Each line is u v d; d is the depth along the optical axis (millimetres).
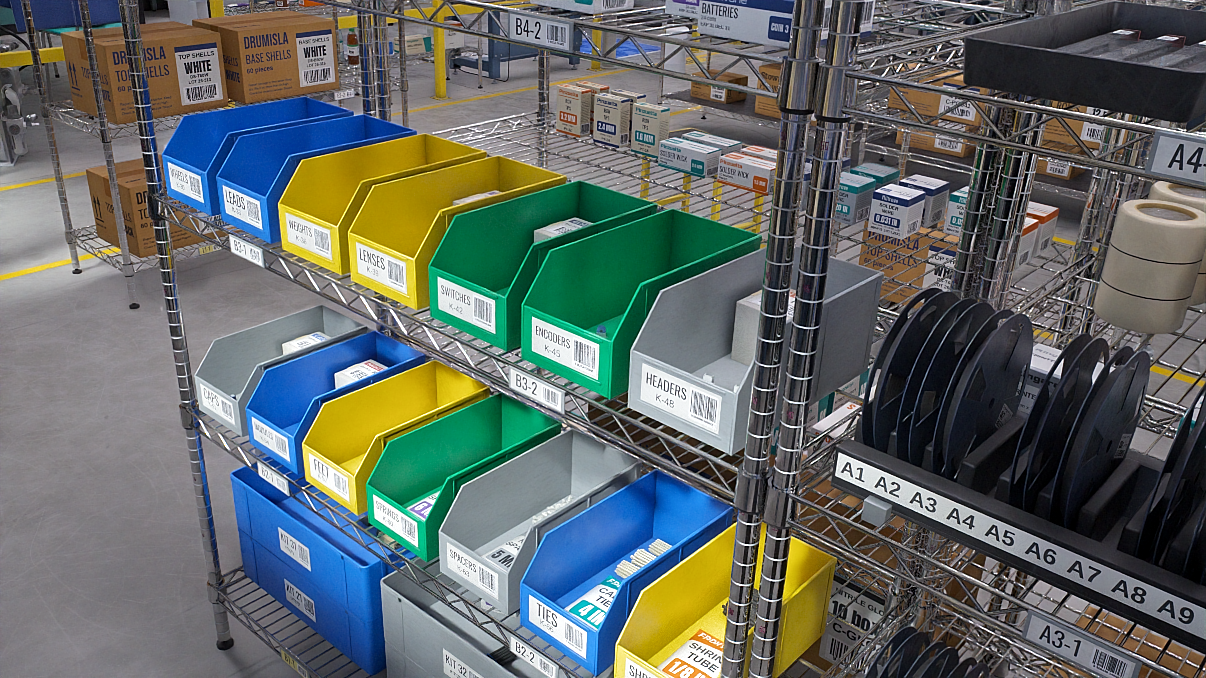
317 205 1560
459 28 1125
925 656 1150
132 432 2899
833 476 1021
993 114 1211
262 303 3706
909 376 955
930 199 1717
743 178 1883
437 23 1146
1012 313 1001
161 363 3271
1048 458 937
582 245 1265
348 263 1463
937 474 985
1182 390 3368
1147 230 1336
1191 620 828
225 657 2134
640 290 1147
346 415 1734
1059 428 927
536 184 1456
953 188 5281
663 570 1384
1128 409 946
